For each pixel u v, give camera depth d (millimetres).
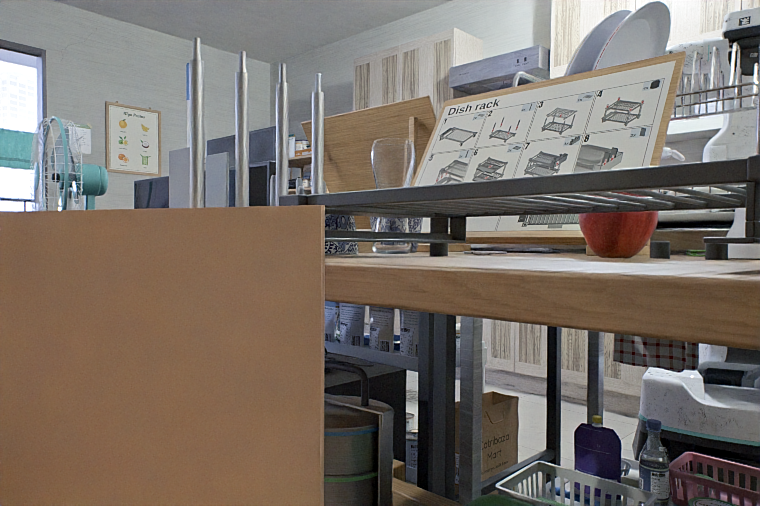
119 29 4481
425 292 349
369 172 1518
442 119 1151
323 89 4963
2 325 385
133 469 339
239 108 702
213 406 313
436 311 344
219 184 743
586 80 966
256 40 4858
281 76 749
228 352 308
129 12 4327
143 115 4611
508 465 1795
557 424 1753
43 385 370
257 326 300
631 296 267
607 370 2725
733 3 2610
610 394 2789
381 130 1417
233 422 308
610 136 877
